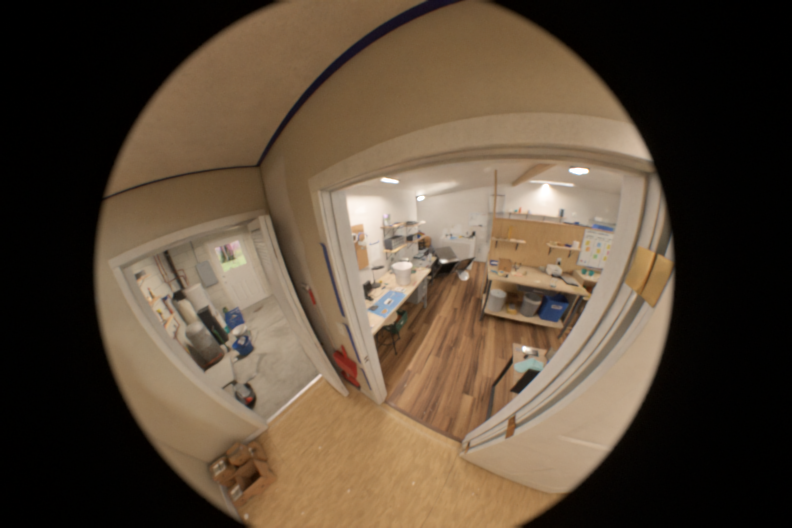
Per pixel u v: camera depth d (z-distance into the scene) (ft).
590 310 0.739
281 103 1.134
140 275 2.018
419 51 0.523
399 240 7.970
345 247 2.209
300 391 4.842
